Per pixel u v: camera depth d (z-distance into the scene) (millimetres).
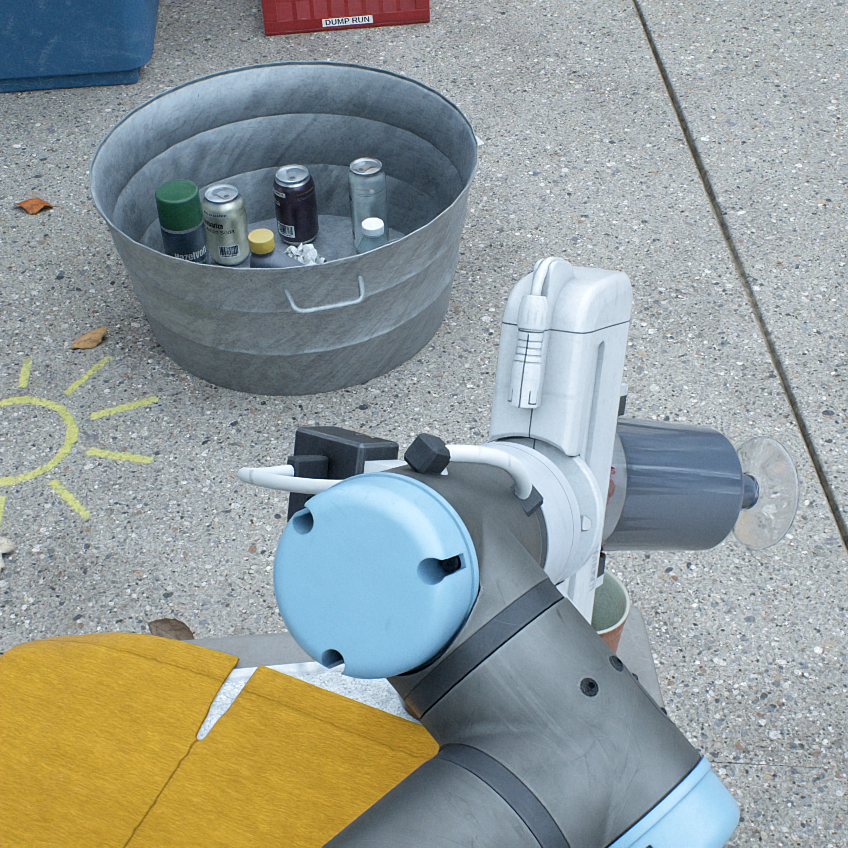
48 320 2326
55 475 2064
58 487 2046
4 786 1028
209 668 1093
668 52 2890
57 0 2719
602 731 460
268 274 1974
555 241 2435
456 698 467
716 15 2996
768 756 1680
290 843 981
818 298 2299
